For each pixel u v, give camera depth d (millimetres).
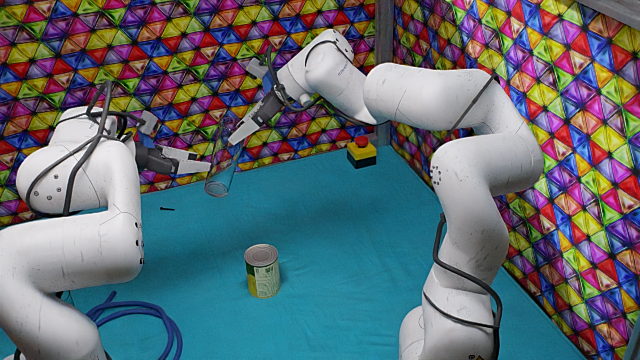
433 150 1786
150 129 1180
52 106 1645
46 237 714
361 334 1405
